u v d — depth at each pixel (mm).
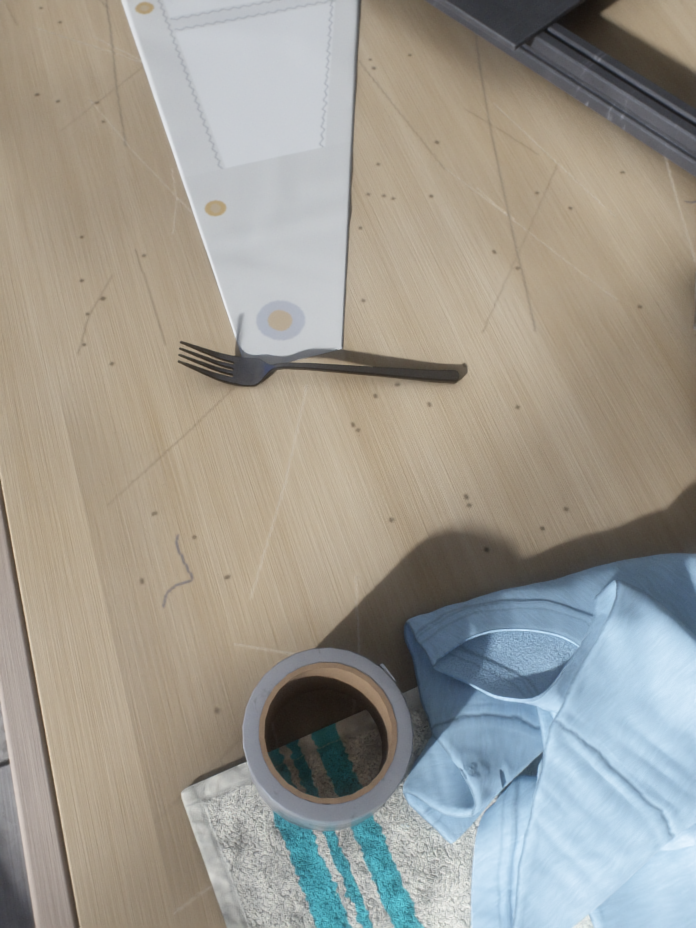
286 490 575
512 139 723
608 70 716
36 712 510
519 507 571
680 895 456
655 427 599
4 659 523
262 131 724
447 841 476
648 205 691
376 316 640
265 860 471
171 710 510
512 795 470
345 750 497
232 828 478
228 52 767
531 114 736
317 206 687
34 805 486
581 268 662
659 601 505
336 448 590
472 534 562
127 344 627
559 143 721
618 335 634
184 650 526
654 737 467
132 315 638
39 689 515
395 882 466
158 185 696
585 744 465
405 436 595
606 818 451
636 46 776
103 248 667
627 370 620
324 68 759
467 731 477
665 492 577
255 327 634
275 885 465
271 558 554
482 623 506
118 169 704
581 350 628
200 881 469
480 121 732
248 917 458
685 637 477
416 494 575
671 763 461
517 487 578
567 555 556
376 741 499
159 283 652
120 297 646
